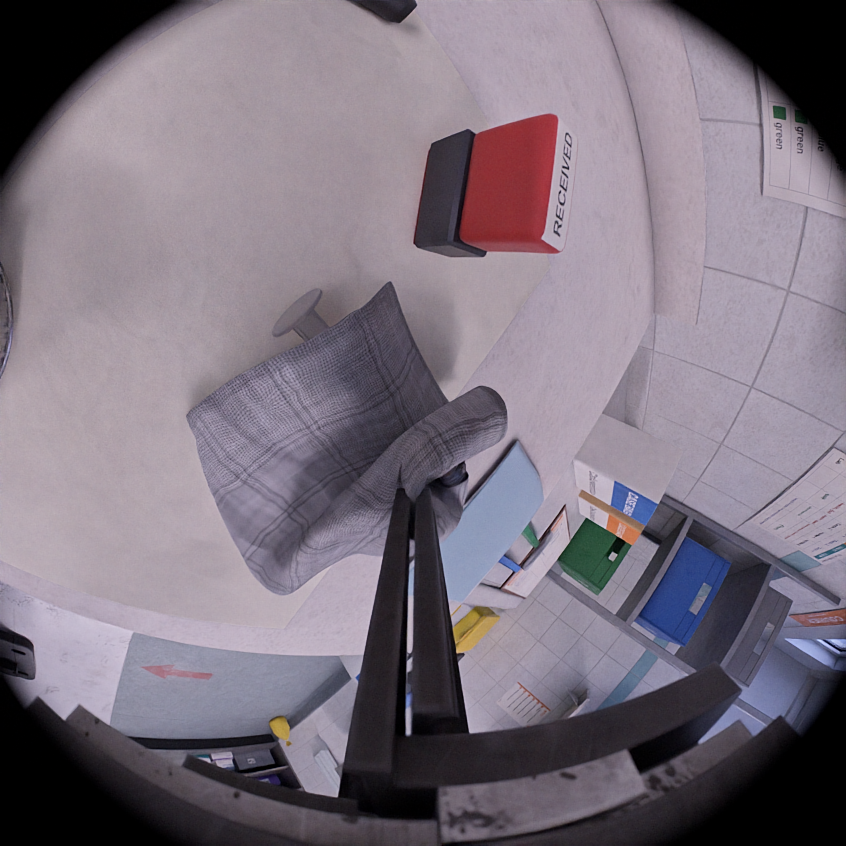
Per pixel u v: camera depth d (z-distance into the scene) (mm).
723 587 745
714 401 422
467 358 164
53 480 57
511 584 589
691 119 138
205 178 60
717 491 573
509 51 88
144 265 61
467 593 298
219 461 93
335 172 84
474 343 163
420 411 128
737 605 555
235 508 105
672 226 262
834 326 151
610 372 332
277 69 52
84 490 67
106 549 76
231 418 90
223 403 87
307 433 110
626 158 196
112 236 50
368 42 59
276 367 87
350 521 101
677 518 836
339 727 1698
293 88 59
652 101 151
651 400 570
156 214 56
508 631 1711
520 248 88
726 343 327
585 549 884
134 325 66
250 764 1378
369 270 110
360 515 99
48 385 50
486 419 107
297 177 78
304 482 127
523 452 239
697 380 427
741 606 526
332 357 92
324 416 107
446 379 160
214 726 1322
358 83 69
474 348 164
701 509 683
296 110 64
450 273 134
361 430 119
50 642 101
